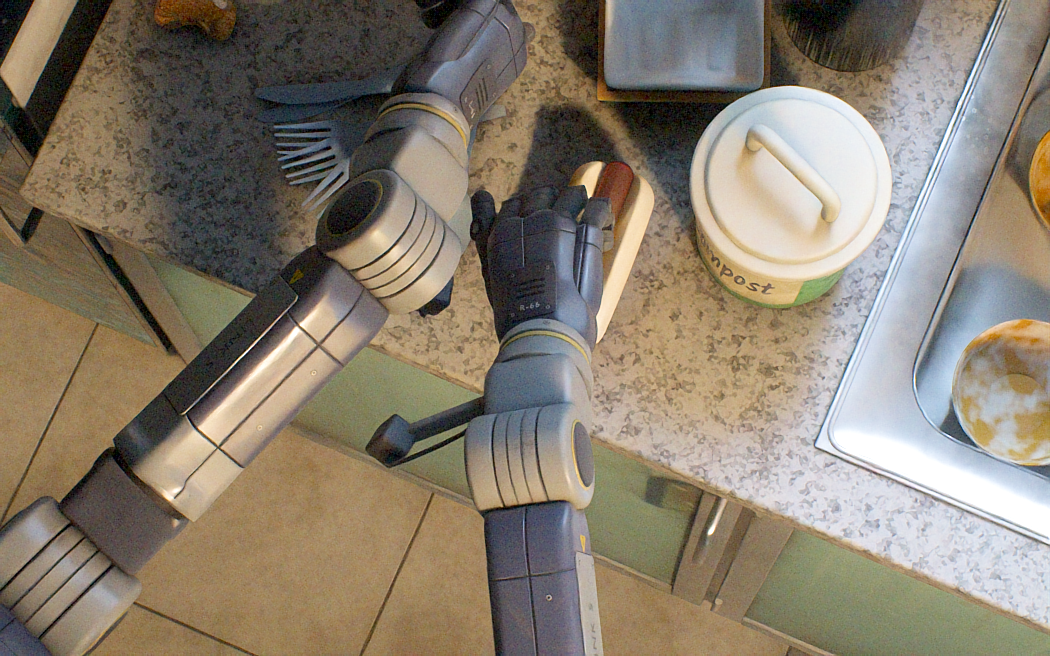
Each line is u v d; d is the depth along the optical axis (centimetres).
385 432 162.3
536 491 154.2
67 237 224.6
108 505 154.5
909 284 184.8
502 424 155.5
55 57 193.9
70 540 154.3
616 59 184.9
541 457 153.6
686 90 185.1
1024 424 200.4
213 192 187.6
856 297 184.9
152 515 154.0
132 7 191.0
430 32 190.1
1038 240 204.5
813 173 168.7
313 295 151.5
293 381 152.9
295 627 264.4
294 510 267.2
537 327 162.0
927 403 201.7
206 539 266.6
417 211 152.7
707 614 263.9
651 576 253.0
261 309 153.6
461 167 158.2
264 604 265.0
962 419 197.7
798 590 223.0
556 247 166.2
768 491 181.8
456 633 263.9
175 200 187.6
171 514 152.9
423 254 152.7
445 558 265.7
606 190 182.4
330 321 152.3
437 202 156.8
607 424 183.2
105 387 270.5
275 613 264.7
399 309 154.6
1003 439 199.7
